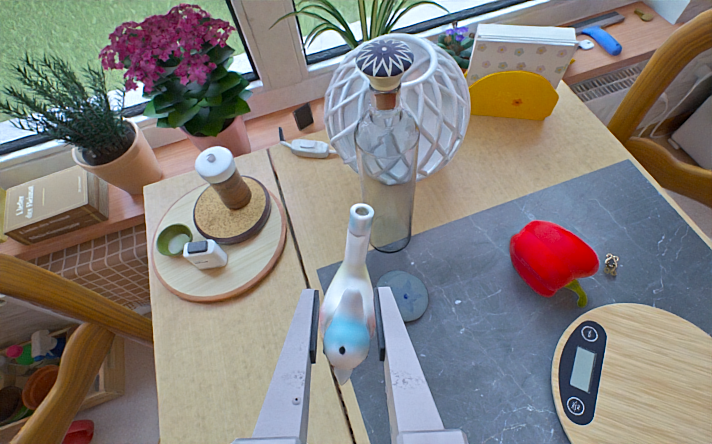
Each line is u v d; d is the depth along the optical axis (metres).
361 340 0.144
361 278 0.182
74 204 0.731
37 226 0.727
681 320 0.411
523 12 0.923
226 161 0.442
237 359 0.441
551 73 0.518
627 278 0.455
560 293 0.452
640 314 0.417
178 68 0.582
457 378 0.414
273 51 0.776
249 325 0.460
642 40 0.936
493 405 0.399
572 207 0.507
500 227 0.500
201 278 0.480
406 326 0.445
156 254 0.501
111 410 1.108
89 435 1.061
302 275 0.487
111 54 0.575
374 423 0.398
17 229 0.714
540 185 0.528
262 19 0.714
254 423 0.407
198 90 0.616
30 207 0.735
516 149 0.562
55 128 0.609
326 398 0.414
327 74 0.871
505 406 0.398
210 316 0.469
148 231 0.536
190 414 0.416
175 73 0.592
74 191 0.747
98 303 0.547
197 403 0.421
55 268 0.811
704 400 0.373
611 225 0.491
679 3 0.930
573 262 0.398
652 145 0.612
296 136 0.859
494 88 0.549
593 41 0.947
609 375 0.390
